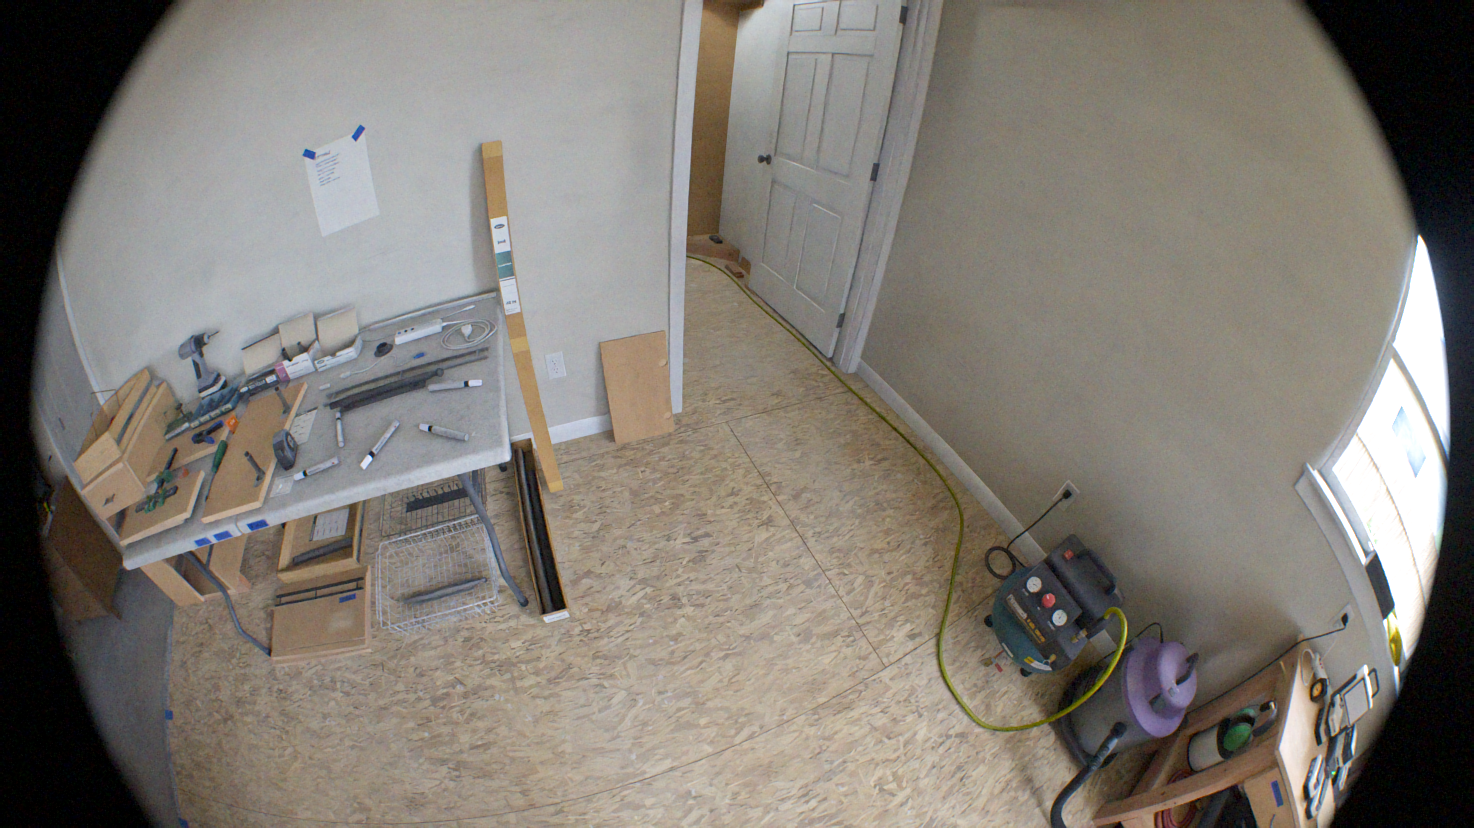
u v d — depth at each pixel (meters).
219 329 0.726
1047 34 0.811
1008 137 1.167
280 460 0.627
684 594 1.381
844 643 1.294
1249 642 0.601
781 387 2.223
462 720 0.950
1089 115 0.851
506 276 1.155
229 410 0.727
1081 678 1.082
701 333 2.527
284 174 0.637
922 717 1.107
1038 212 1.187
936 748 1.028
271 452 0.650
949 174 1.472
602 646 1.215
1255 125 0.335
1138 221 0.860
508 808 0.793
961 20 1.064
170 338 0.565
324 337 0.929
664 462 1.790
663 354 1.728
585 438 1.842
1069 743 0.920
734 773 0.976
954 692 1.147
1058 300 1.231
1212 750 0.537
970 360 1.678
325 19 0.401
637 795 0.899
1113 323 1.057
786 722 1.107
